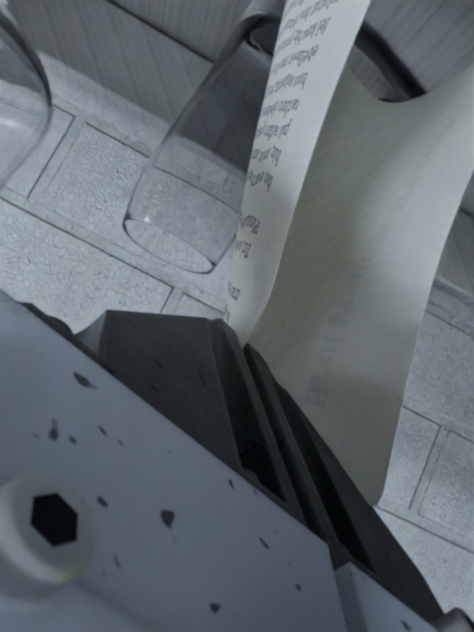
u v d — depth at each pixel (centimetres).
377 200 13.0
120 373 5.3
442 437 41.2
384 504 39.7
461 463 41.4
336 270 12.3
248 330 11.2
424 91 32.4
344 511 8.1
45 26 36.0
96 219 37.2
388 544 8.5
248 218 12.8
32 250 36.0
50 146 37.0
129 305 37.1
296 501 6.6
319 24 11.7
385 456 9.4
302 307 12.5
